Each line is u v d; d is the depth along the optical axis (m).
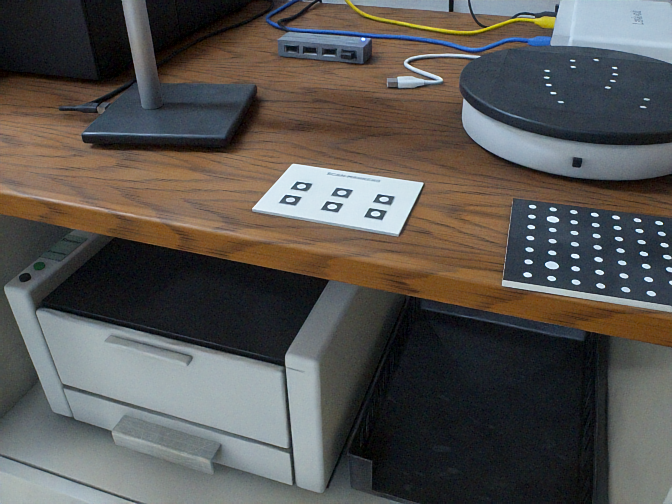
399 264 0.369
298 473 0.684
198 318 0.668
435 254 0.376
